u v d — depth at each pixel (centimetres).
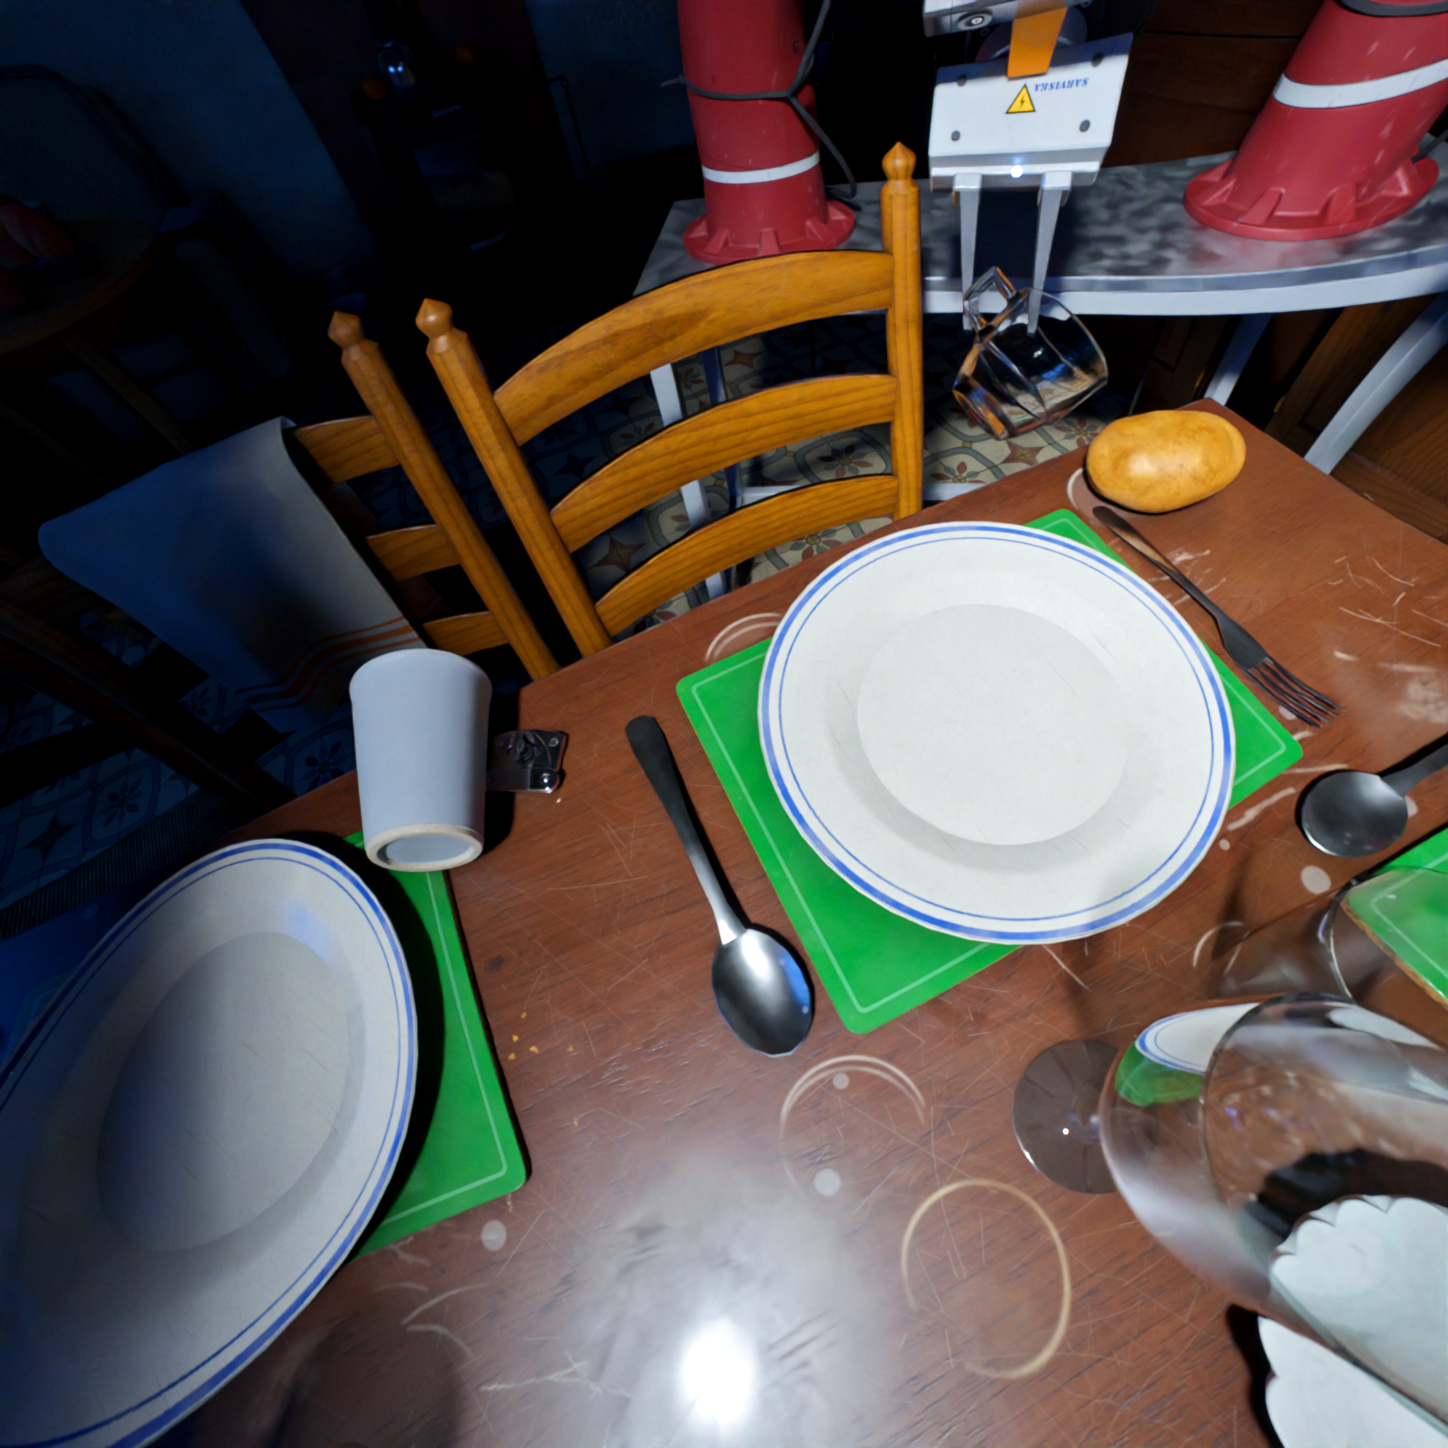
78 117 177.7
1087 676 34.6
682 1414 21.7
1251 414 151.9
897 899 28.7
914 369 57.6
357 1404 23.2
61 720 157.4
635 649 41.2
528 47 214.5
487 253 223.7
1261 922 27.6
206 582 49.3
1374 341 109.9
